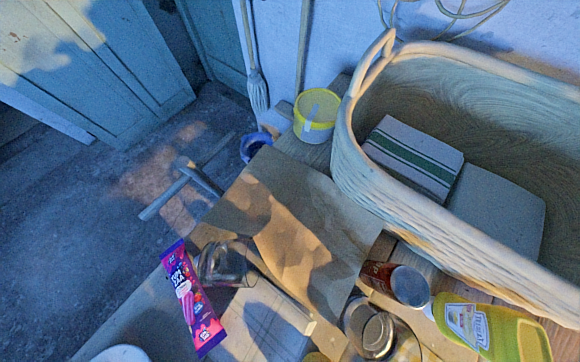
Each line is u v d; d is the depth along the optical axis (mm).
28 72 844
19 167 1402
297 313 318
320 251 369
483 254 201
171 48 1381
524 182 385
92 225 1209
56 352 939
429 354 298
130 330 320
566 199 340
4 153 1456
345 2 456
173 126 1553
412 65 359
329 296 335
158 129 1541
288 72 761
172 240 1165
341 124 250
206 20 1226
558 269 307
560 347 256
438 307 295
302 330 308
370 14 443
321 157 464
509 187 346
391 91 404
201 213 1236
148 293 343
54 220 1225
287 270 349
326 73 648
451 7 356
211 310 310
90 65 989
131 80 1179
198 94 1711
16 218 1234
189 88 1546
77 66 957
